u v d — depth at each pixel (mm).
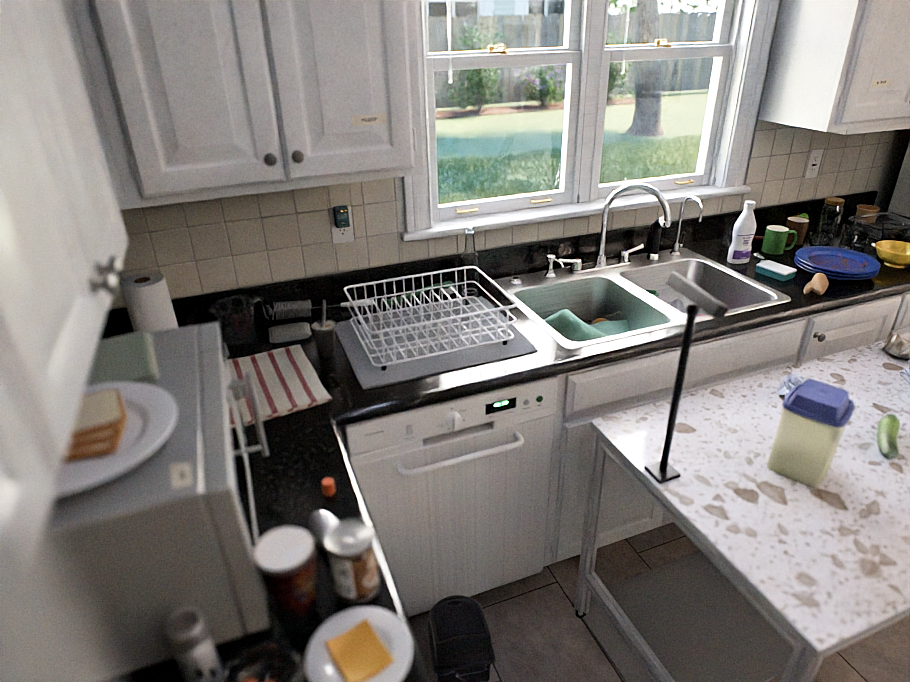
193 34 1239
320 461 1267
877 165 2599
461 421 1569
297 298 1901
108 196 963
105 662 820
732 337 1825
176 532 767
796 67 2064
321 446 1311
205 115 1314
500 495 1755
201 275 1777
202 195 1403
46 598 113
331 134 1428
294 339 1739
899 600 1087
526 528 1865
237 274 1814
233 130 1349
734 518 1279
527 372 1569
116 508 733
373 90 1419
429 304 1817
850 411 1294
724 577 2065
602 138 2127
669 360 1755
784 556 1185
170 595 808
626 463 1475
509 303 1933
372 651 867
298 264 1868
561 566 2138
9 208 515
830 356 1862
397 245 1959
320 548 1058
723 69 2178
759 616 1926
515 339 1709
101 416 819
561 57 1941
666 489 1363
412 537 1702
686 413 1618
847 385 1716
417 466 1590
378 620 909
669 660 1804
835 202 2422
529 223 2056
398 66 1412
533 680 1771
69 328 634
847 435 1516
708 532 1247
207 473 790
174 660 874
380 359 1628
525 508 1821
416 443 1548
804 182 2486
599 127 2104
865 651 1814
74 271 694
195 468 796
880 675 1746
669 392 1849
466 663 1590
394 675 830
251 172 1401
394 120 1465
